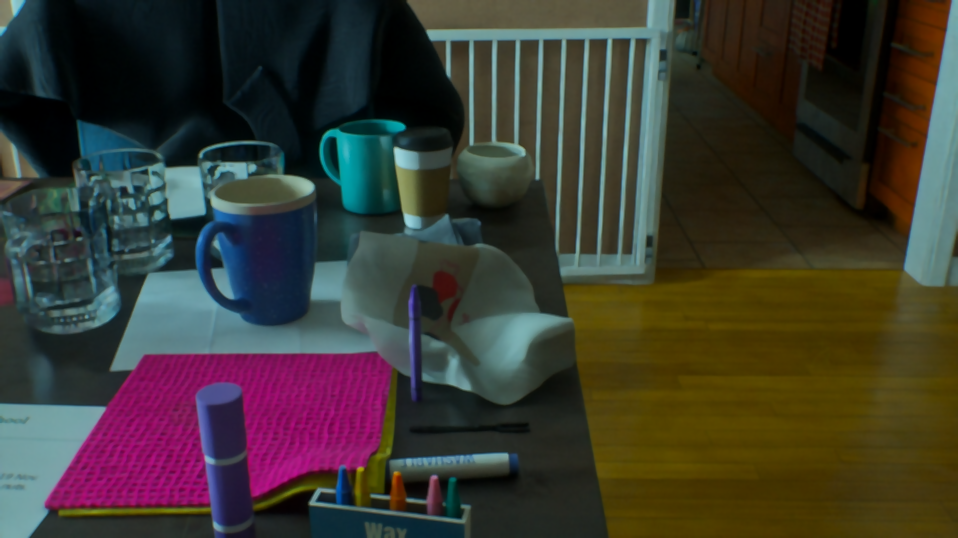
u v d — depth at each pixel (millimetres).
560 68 2633
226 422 515
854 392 2238
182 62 1344
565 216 2793
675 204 3578
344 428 660
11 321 837
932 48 2878
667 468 1945
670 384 2275
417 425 674
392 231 1057
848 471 1934
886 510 1812
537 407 697
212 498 537
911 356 2410
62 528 565
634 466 1952
